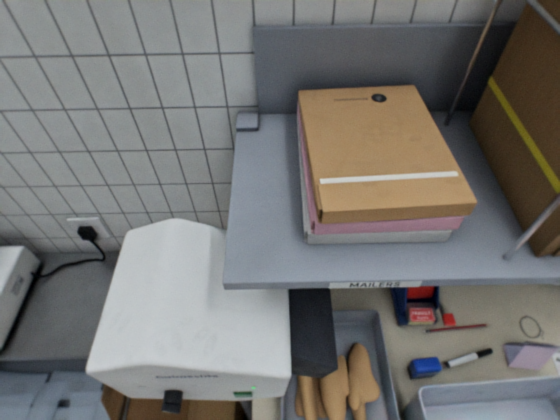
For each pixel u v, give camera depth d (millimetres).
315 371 664
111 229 997
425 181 483
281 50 598
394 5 558
